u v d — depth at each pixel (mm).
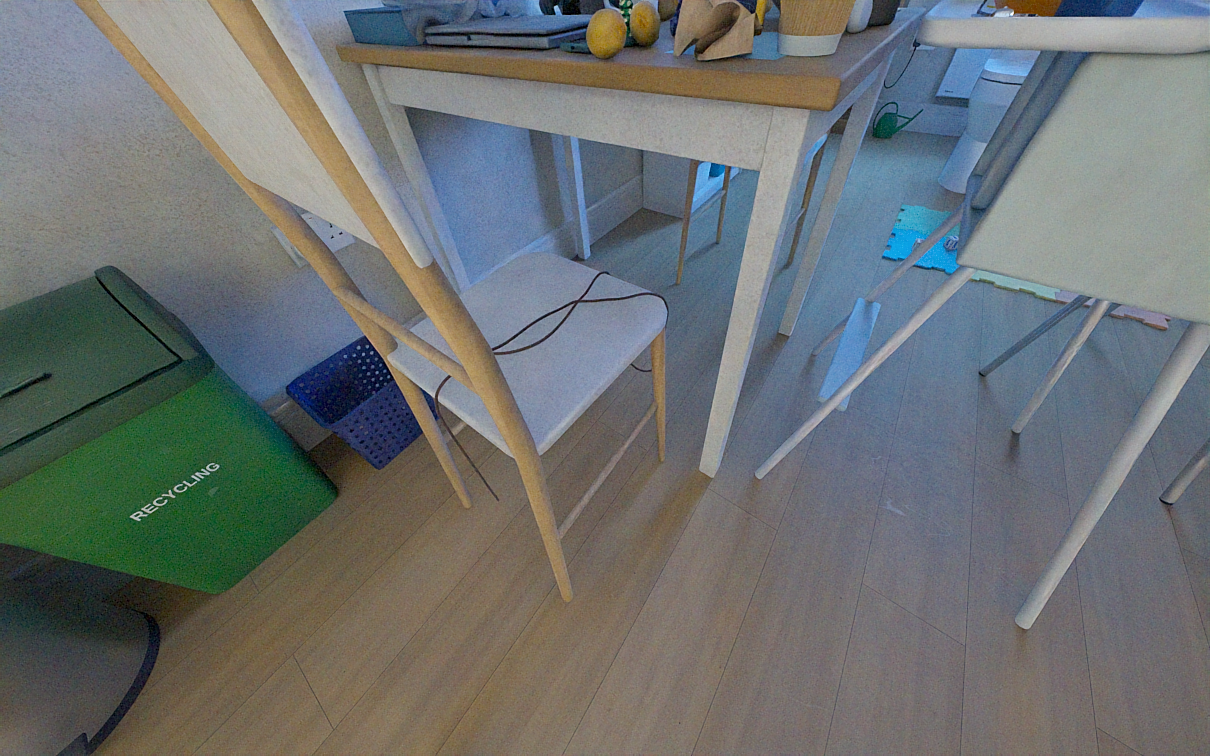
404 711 653
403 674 688
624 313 612
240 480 732
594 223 1712
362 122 875
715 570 781
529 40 559
